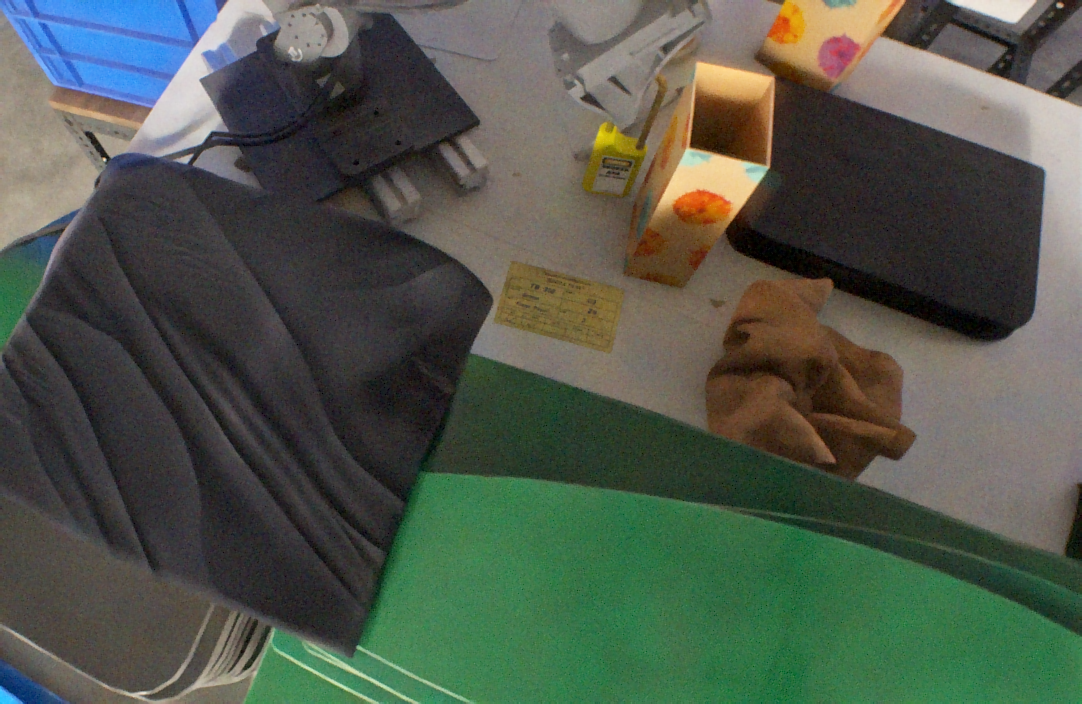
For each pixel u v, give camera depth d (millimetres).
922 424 480
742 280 526
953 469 468
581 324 530
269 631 452
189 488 346
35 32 874
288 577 340
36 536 353
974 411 477
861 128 510
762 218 498
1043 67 1383
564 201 561
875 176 497
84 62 882
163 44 780
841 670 278
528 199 565
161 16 749
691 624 292
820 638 282
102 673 329
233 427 348
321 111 546
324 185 545
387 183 552
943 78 557
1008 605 283
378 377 368
